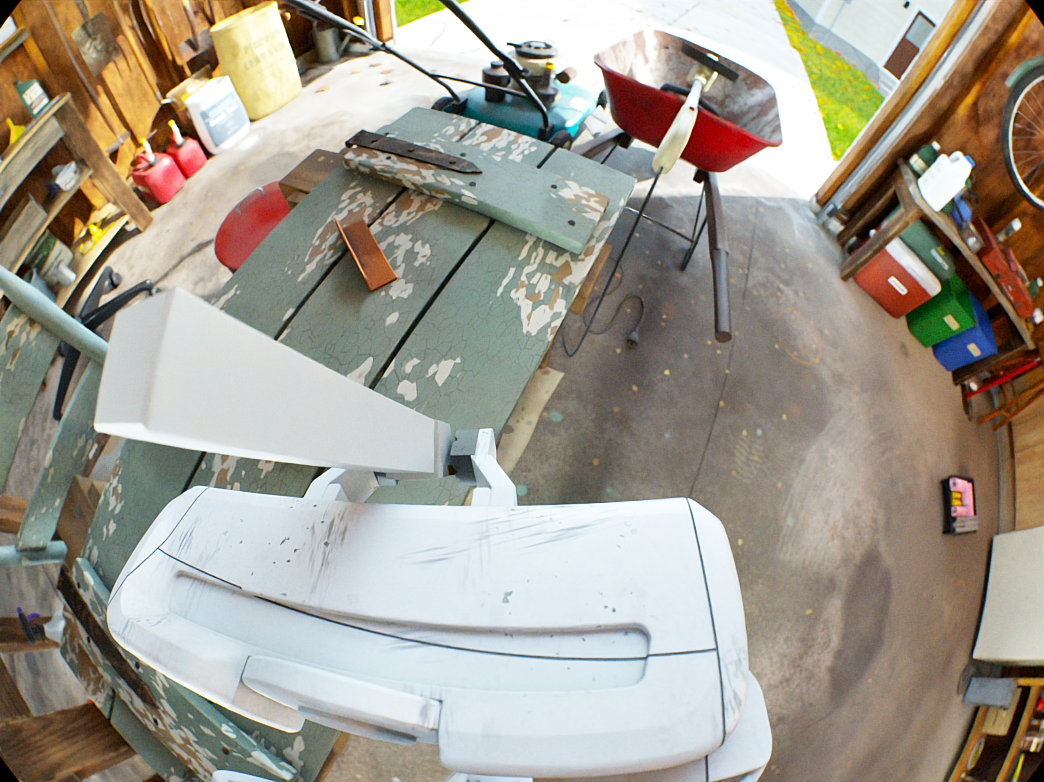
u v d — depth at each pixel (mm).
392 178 394
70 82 513
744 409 1104
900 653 816
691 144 854
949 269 1003
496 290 360
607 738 55
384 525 104
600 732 57
